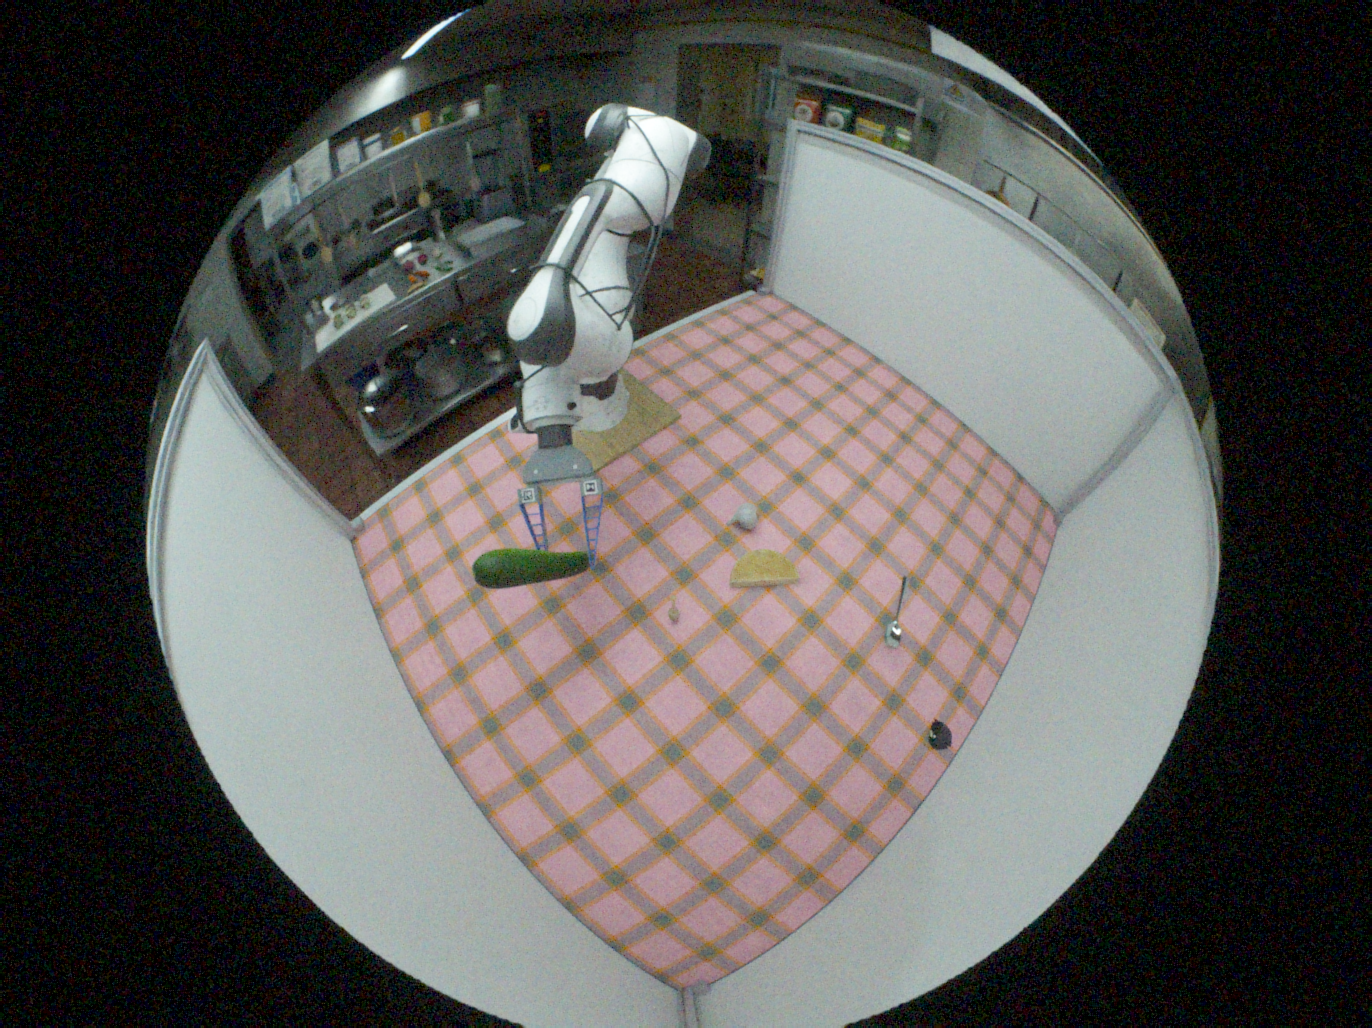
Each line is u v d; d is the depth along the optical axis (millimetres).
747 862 518
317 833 170
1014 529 873
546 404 527
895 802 561
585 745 624
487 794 558
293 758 224
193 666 121
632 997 264
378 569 769
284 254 3472
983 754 516
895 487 926
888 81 1121
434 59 953
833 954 299
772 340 1203
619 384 939
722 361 1135
